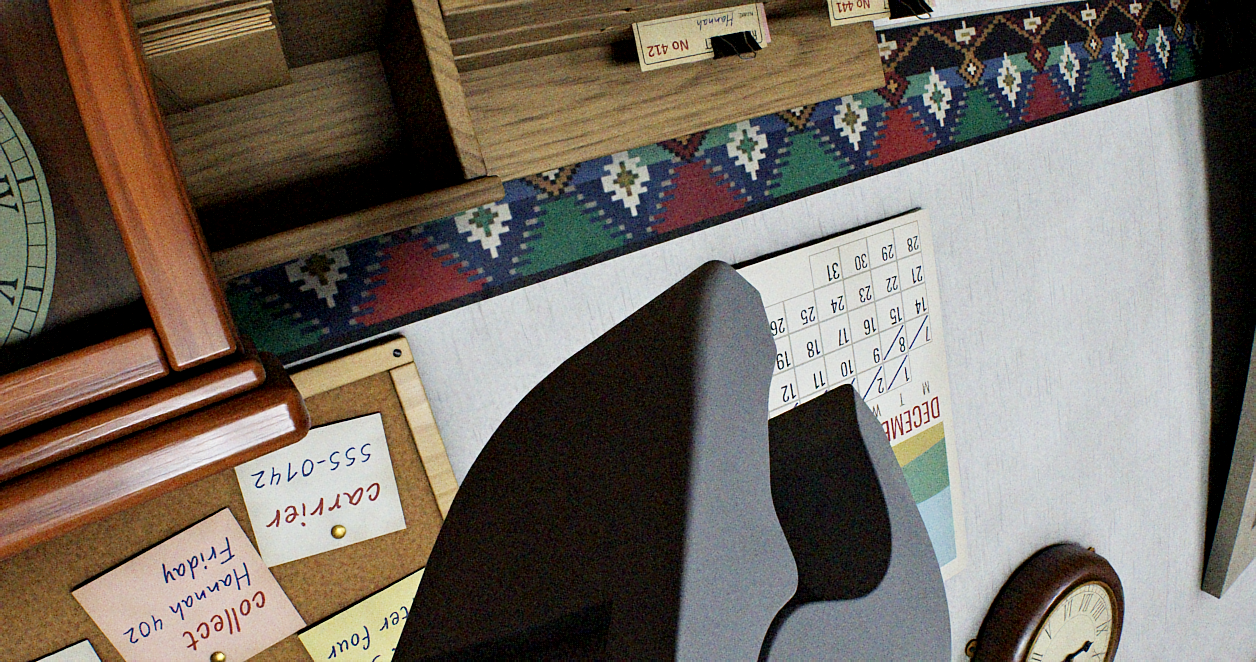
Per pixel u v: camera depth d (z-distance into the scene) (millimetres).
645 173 522
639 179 521
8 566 369
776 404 590
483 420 494
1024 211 708
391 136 425
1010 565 774
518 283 492
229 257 273
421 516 474
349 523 452
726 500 96
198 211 385
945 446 690
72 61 137
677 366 113
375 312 455
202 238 168
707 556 88
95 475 142
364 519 456
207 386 157
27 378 139
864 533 134
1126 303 812
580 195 503
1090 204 757
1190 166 851
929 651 117
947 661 120
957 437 704
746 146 556
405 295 461
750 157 559
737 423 108
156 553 402
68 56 137
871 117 606
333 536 447
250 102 389
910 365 653
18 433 150
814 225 594
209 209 387
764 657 87
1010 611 746
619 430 116
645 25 438
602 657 93
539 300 500
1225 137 891
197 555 414
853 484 144
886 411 647
